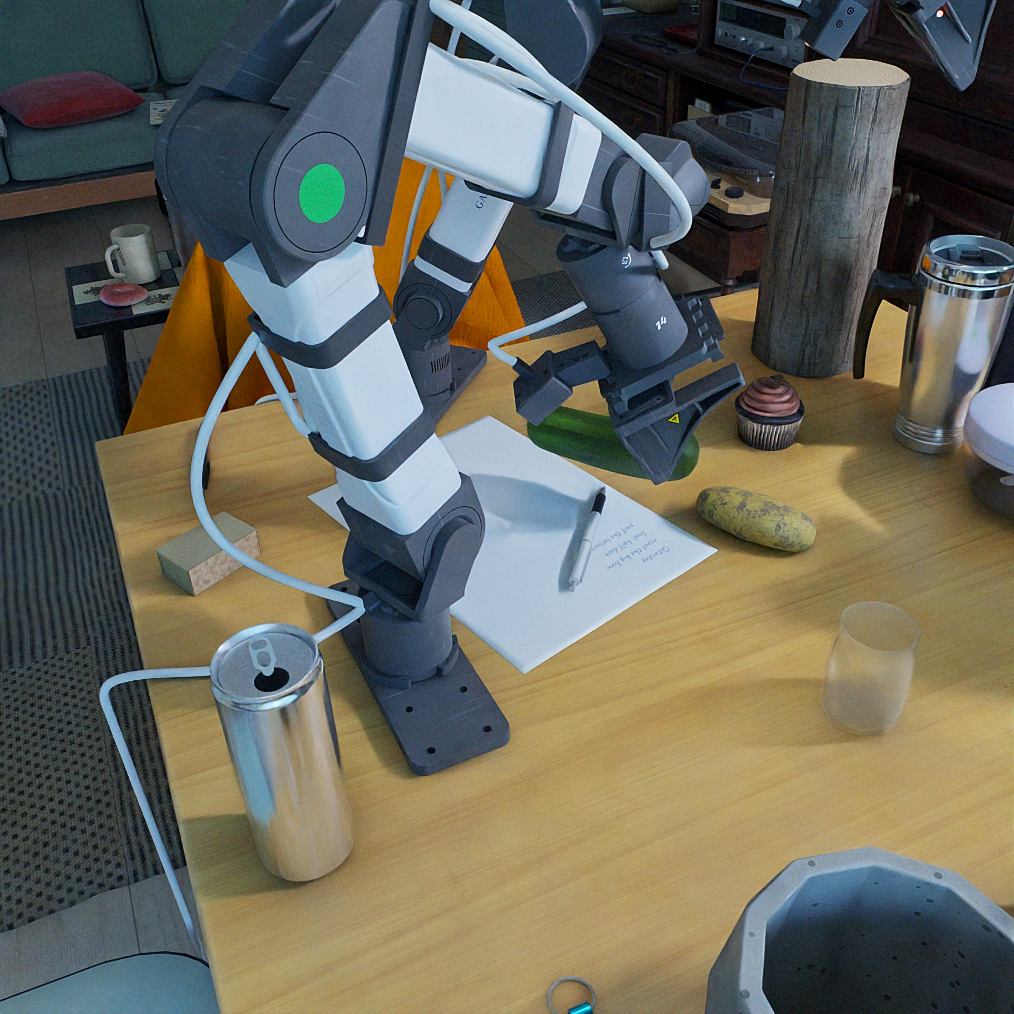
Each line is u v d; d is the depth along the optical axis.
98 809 1.546
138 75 3.517
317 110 0.440
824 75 0.921
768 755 0.654
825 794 0.628
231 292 1.412
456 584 0.664
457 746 0.654
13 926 1.392
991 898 0.566
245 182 0.444
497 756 0.660
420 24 0.457
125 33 3.457
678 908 0.568
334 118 0.448
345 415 0.558
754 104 3.097
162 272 2.245
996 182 2.054
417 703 0.686
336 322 0.520
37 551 2.078
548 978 0.537
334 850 0.578
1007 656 0.719
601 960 0.544
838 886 0.406
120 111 3.212
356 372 0.547
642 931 0.557
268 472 0.941
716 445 0.956
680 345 0.746
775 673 0.713
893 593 0.778
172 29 3.504
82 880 1.445
